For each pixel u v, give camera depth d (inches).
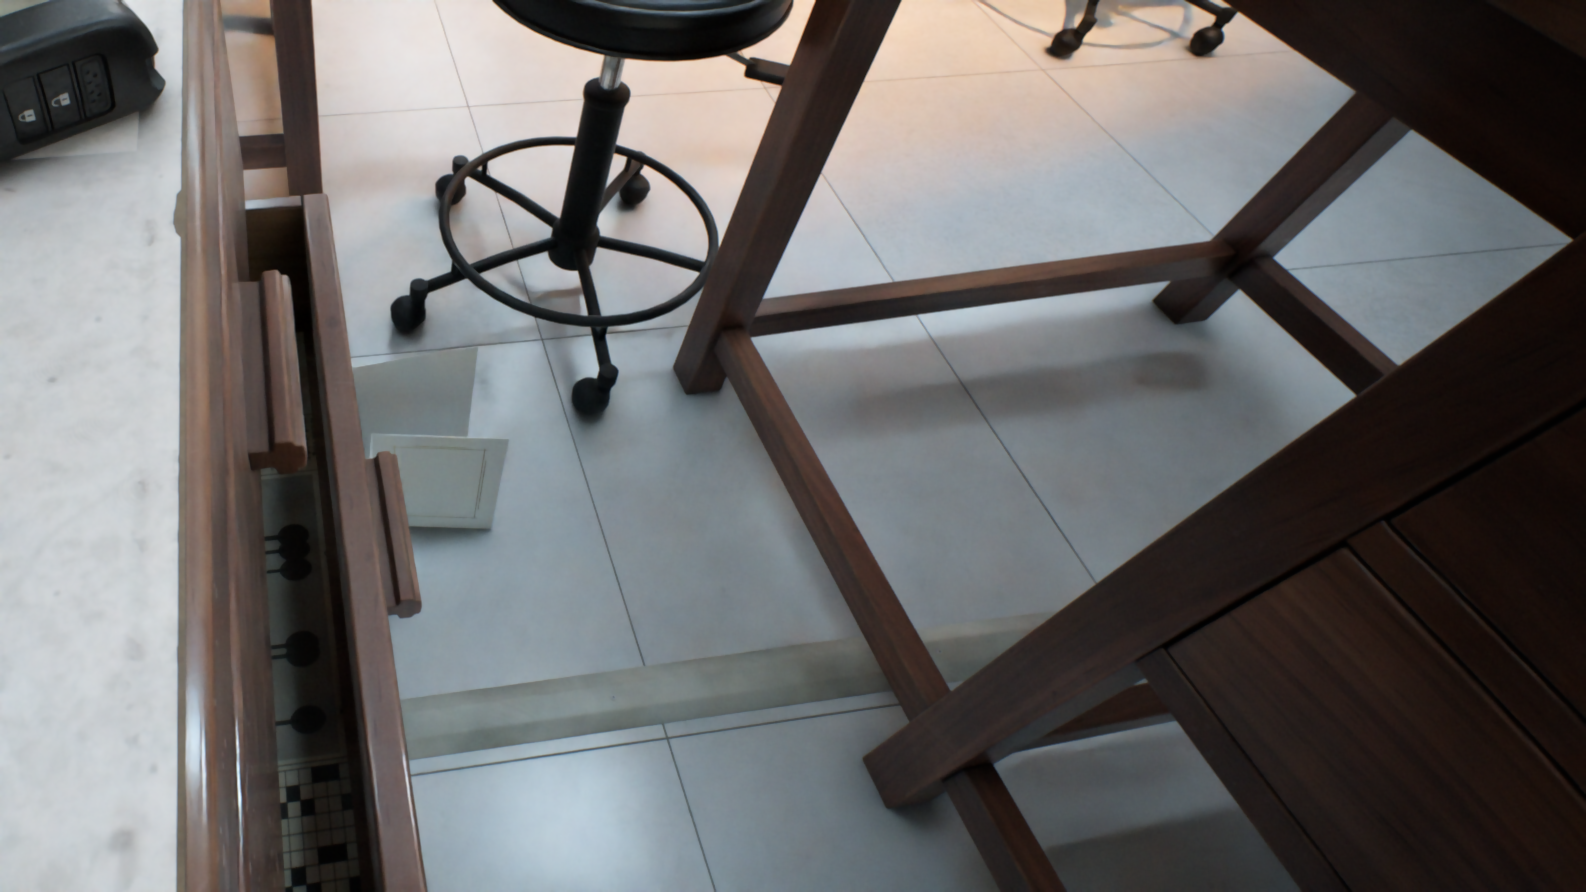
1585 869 17.84
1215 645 24.26
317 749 22.84
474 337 55.55
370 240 60.62
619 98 47.18
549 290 58.19
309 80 53.75
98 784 6.60
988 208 64.35
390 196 63.42
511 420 51.76
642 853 38.05
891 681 38.53
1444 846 20.10
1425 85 18.71
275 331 18.02
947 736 34.85
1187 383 54.77
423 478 43.88
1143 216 64.21
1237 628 23.64
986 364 55.29
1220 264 54.12
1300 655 22.30
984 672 32.46
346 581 19.95
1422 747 20.21
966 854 38.39
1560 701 17.93
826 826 38.89
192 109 11.67
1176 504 49.44
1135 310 58.46
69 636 7.28
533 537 47.16
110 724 6.86
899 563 46.76
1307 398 54.30
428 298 57.47
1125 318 58.00
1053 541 47.80
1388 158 68.90
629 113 70.20
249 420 16.98
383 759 17.58
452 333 55.71
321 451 28.40
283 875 14.98
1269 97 73.59
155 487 8.15
